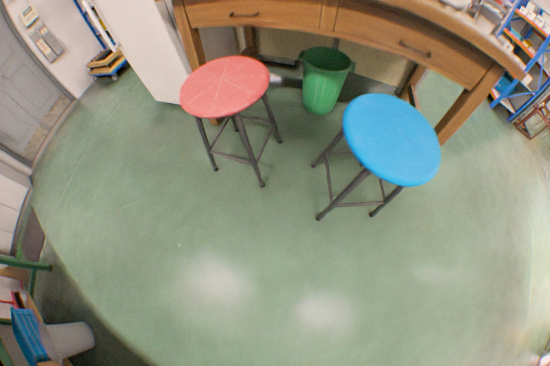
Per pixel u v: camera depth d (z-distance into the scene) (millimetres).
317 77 758
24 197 723
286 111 1029
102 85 1411
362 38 378
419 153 344
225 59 517
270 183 835
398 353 457
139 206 794
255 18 419
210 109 414
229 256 696
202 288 634
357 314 569
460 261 602
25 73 608
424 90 1148
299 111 1027
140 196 819
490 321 393
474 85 309
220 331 553
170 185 843
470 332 408
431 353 418
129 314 548
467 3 271
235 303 609
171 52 641
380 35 347
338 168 859
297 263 678
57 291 513
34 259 563
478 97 320
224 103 420
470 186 776
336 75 725
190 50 572
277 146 923
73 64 1135
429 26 268
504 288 456
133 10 439
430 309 528
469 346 367
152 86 931
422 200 764
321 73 719
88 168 915
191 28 495
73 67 1152
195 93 446
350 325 550
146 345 487
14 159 703
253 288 637
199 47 585
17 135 726
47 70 874
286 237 727
